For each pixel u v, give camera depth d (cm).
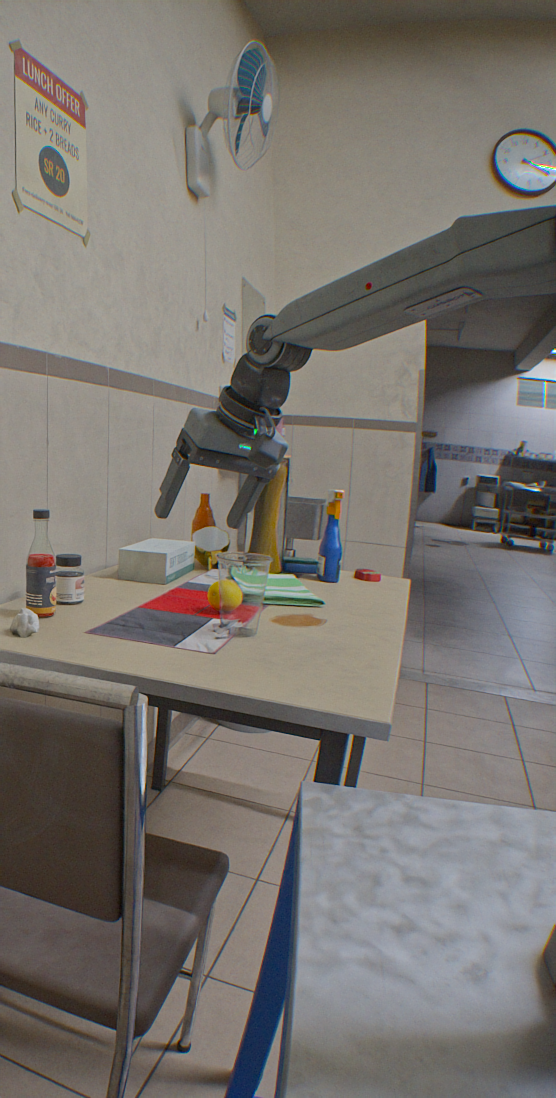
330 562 150.5
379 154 241.7
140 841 54.6
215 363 223.7
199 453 67.7
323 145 254.3
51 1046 114.7
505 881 50.9
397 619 118.8
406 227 247.0
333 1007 40.3
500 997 38.2
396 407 275.2
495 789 195.8
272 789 207.1
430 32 205.0
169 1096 102.0
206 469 229.0
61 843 58.7
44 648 102.1
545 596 502.4
